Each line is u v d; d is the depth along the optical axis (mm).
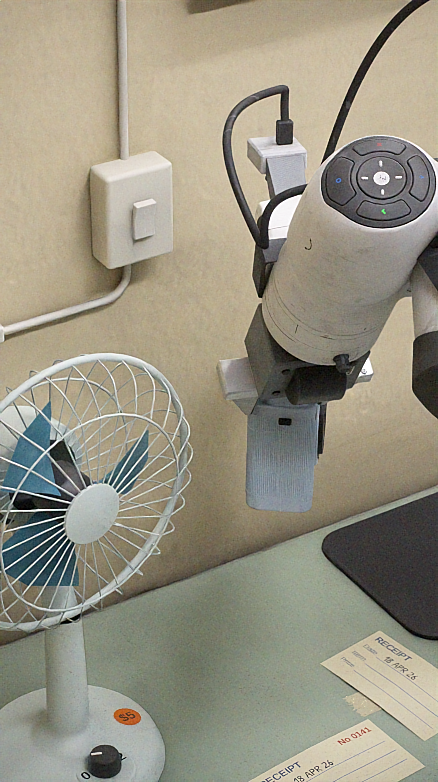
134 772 1474
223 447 1701
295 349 1330
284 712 1573
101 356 1335
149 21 1454
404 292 1302
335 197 1203
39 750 1488
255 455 1491
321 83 1571
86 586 1689
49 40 1414
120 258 1503
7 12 1385
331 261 1226
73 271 1523
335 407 1754
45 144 1454
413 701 1583
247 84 1531
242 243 1604
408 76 1618
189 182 1545
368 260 1216
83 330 1556
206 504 1722
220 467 1710
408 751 1534
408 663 1623
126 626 1667
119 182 1469
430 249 1243
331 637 1656
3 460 1360
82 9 1417
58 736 1486
